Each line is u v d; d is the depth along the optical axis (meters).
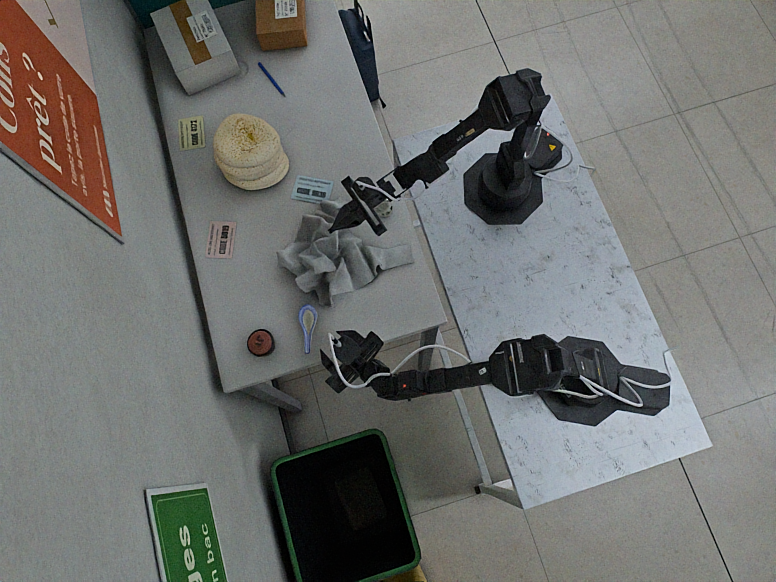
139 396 0.968
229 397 1.517
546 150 1.526
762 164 2.440
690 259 2.333
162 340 1.157
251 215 1.522
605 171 2.458
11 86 0.836
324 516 1.975
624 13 2.687
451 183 1.568
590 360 1.214
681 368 2.210
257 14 1.623
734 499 2.068
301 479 1.827
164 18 1.595
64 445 0.707
